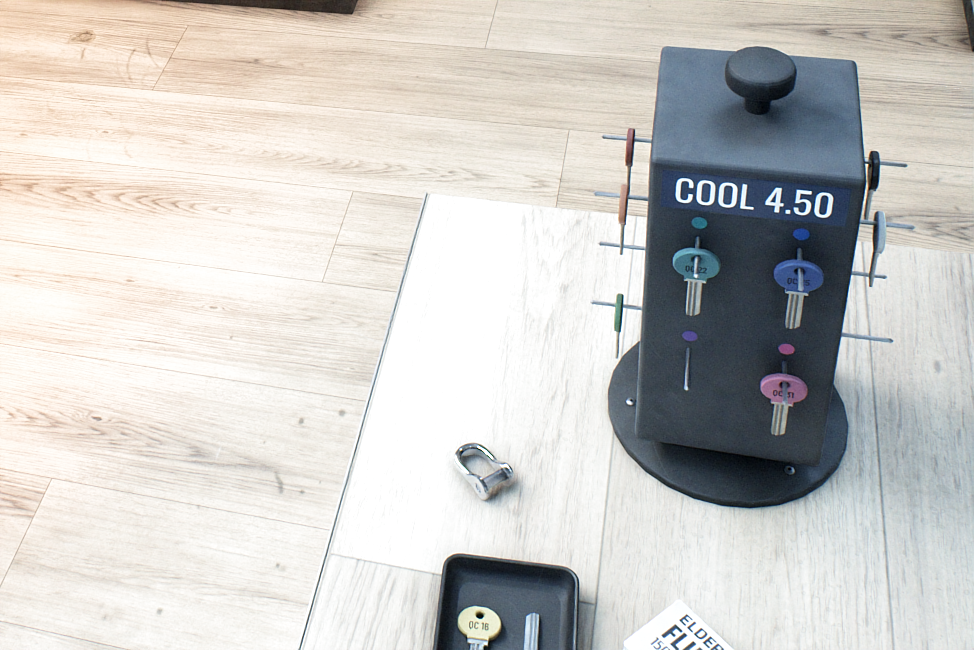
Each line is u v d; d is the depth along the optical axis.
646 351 0.973
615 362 1.118
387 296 2.472
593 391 1.097
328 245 2.594
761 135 0.890
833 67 0.937
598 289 1.184
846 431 1.034
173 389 2.353
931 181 2.553
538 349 1.138
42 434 2.306
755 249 0.898
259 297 2.505
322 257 2.570
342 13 3.207
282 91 2.994
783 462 1.015
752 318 0.930
